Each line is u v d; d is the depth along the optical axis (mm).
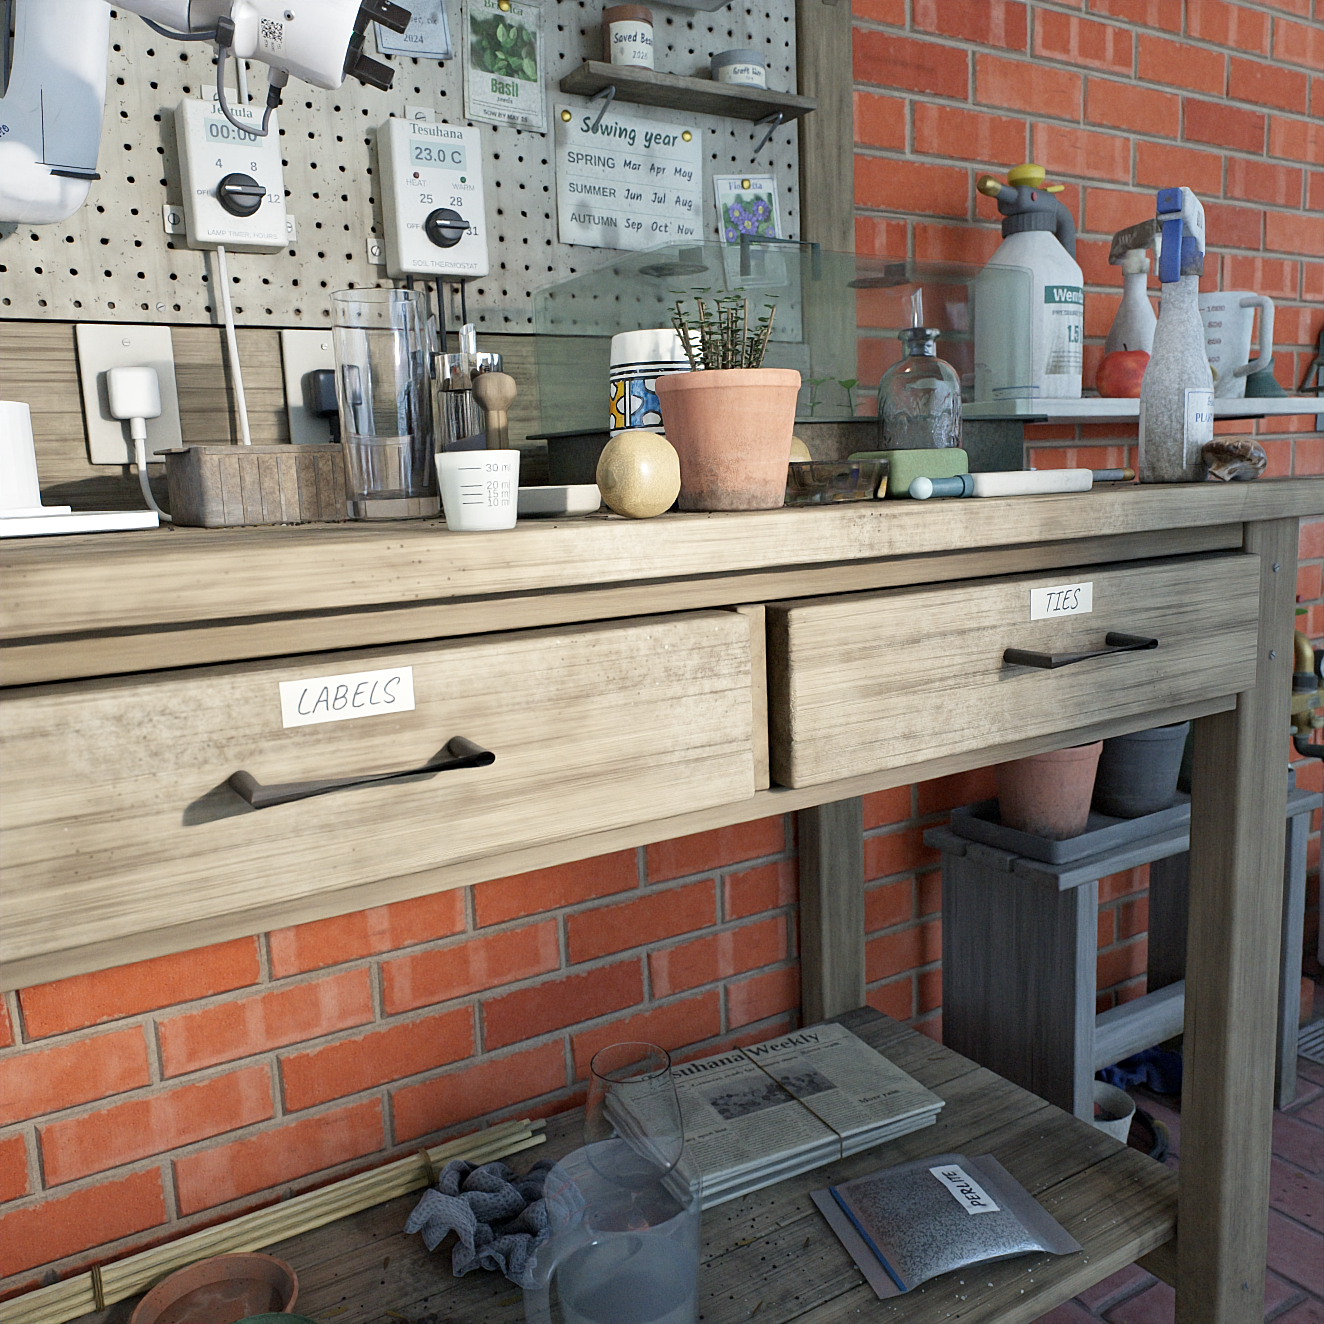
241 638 519
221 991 1100
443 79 1074
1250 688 901
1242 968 962
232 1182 1127
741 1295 961
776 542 632
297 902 546
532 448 1150
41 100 802
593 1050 1327
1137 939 1845
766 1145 1126
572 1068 1318
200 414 987
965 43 1452
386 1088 1203
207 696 497
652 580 627
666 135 1200
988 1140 1166
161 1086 1085
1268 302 1495
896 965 1567
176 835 497
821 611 668
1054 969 1380
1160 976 1766
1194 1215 1014
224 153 947
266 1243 1043
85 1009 1039
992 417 1030
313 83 651
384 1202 1105
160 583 472
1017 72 1498
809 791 702
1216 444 907
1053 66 1536
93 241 941
